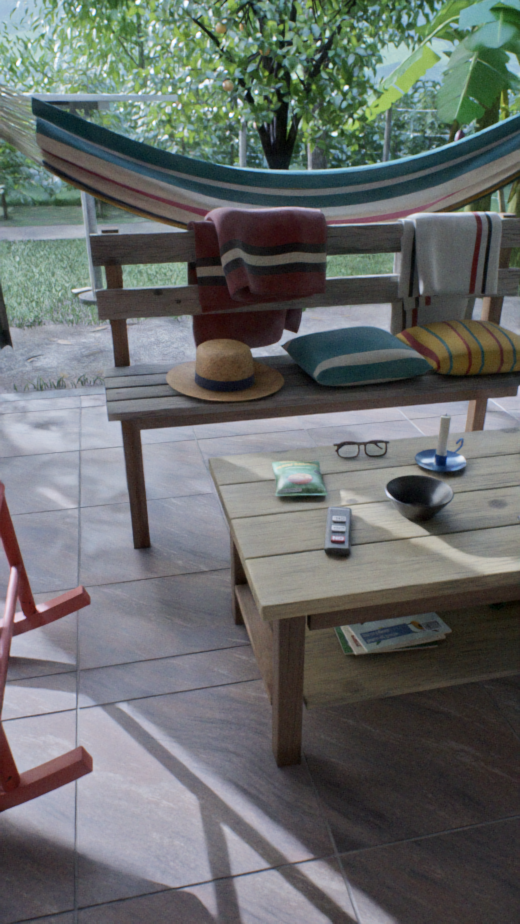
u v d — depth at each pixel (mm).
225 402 1968
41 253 6441
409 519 1415
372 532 1374
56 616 1716
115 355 2229
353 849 1260
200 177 2790
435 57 6301
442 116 5064
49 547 2130
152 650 1724
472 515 1430
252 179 2841
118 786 1379
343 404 2266
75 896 1189
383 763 1425
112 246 2062
